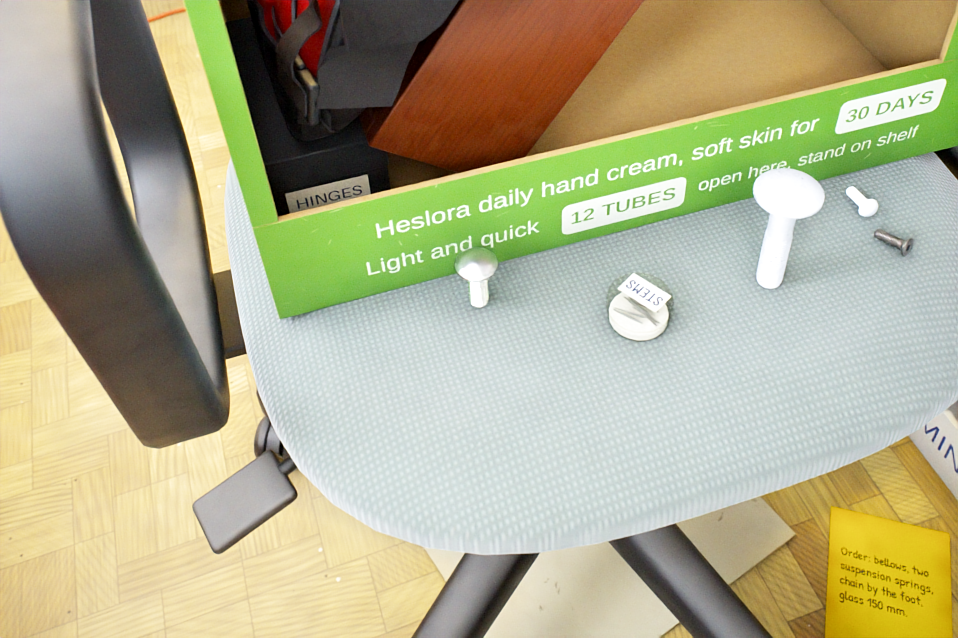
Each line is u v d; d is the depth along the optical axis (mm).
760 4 761
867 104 593
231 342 642
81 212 388
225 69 448
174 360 468
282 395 555
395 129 567
